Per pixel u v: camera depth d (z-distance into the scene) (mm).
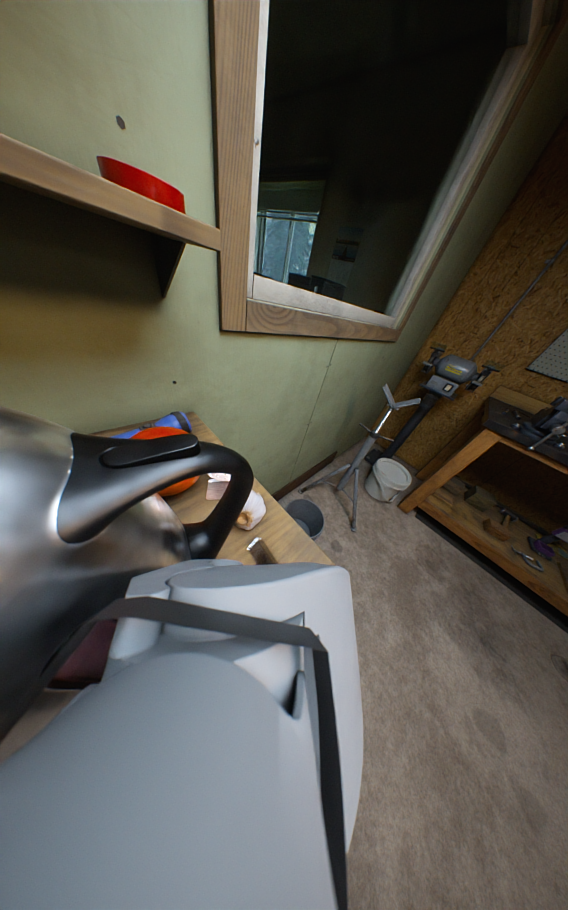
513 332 1305
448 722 779
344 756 69
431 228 825
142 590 58
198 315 365
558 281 1126
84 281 252
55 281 237
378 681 819
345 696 78
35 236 212
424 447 1950
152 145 229
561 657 1052
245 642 54
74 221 223
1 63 160
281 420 791
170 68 209
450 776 685
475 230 1020
